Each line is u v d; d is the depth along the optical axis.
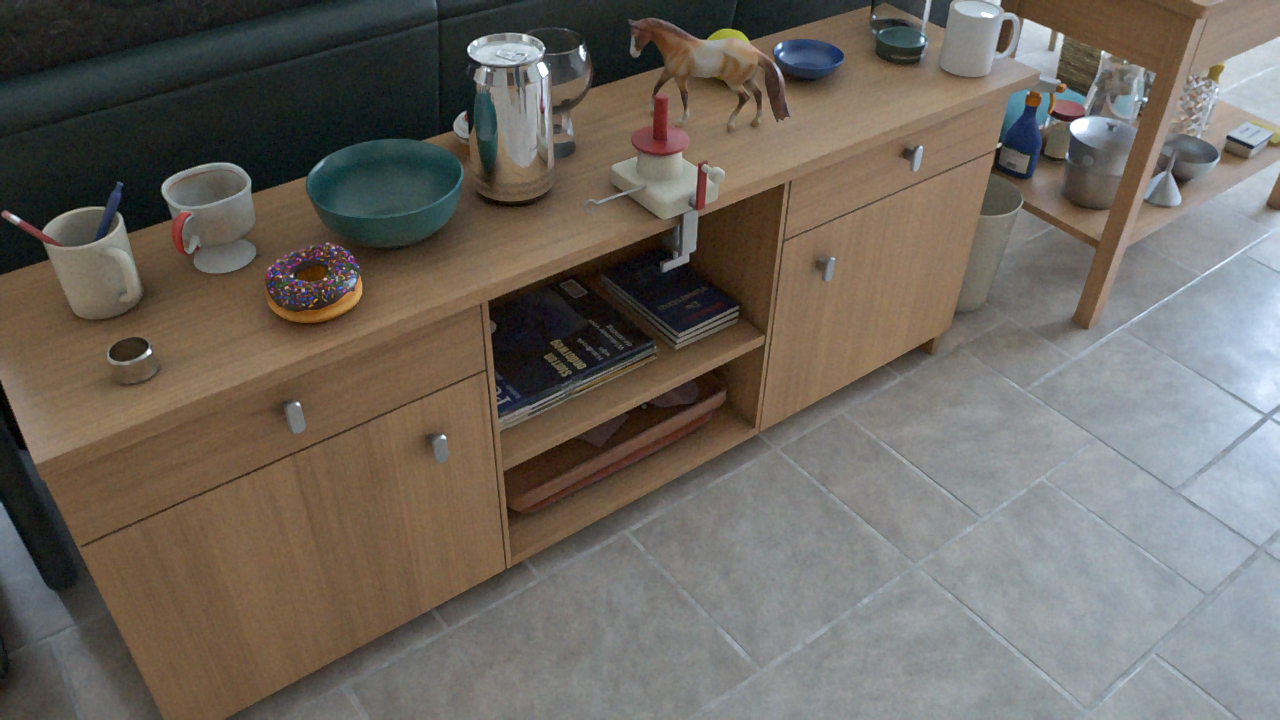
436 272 1.200
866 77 1.623
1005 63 1.679
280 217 1.283
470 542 1.482
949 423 1.939
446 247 1.239
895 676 1.521
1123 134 2.103
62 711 1.442
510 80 1.197
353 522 1.318
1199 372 2.067
